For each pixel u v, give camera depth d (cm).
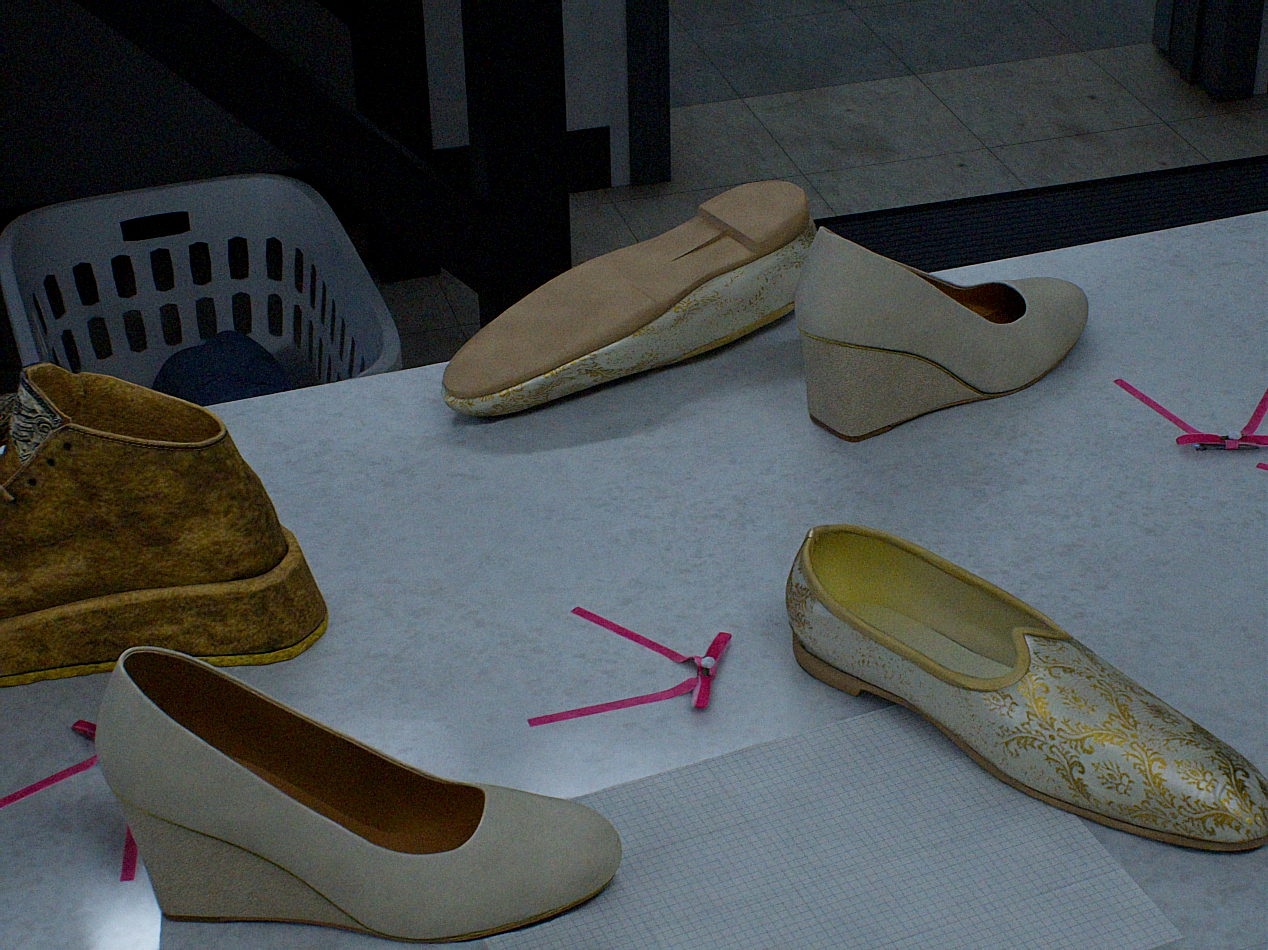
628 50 362.3
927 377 151.4
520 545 141.9
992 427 152.0
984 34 422.4
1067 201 365.6
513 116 255.2
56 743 127.1
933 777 123.5
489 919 113.3
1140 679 130.1
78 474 126.0
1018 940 113.5
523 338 153.9
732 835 120.1
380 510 145.3
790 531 142.6
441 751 126.0
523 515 144.5
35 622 129.8
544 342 153.2
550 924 115.0
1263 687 129.4
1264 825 117.1
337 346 303.4
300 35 347.6
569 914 115.5
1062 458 148.8
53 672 131.5
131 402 130.3
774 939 113.9
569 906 114.9
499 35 250.1
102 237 313.7
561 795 122.9
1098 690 121.2
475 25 250.6
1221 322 162.8
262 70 244.9
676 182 375.1
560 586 138.3
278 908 114.6
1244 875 117.0
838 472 147.9
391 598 137.6
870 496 145.6
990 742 121.9
